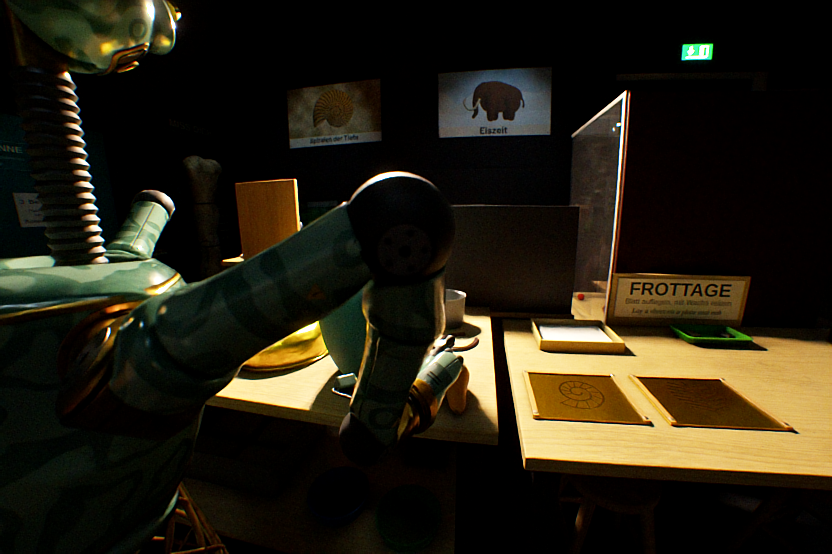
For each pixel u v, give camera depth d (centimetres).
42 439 20.5
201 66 341.6
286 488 92.6
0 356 18.6
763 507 79.6
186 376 17.8
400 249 16.6
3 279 20.0
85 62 26.7
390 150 363.6
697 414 58.1
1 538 18.5
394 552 74.0
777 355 81.2
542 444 53.4
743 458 47.0
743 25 275.0
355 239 16.6
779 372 72.4
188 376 17.9
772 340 91.1
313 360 75.1
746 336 88.3
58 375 21.0
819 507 97.9
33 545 20.0
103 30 24.7
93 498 23.1
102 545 24.8
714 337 94.6
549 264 114.9
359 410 24.7
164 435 20.0
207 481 92.9
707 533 93.0
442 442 108.3
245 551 91.1
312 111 368.7
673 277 102.2
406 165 364.1
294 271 17.0
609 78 307.5
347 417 28.1
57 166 25.8
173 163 315.6
